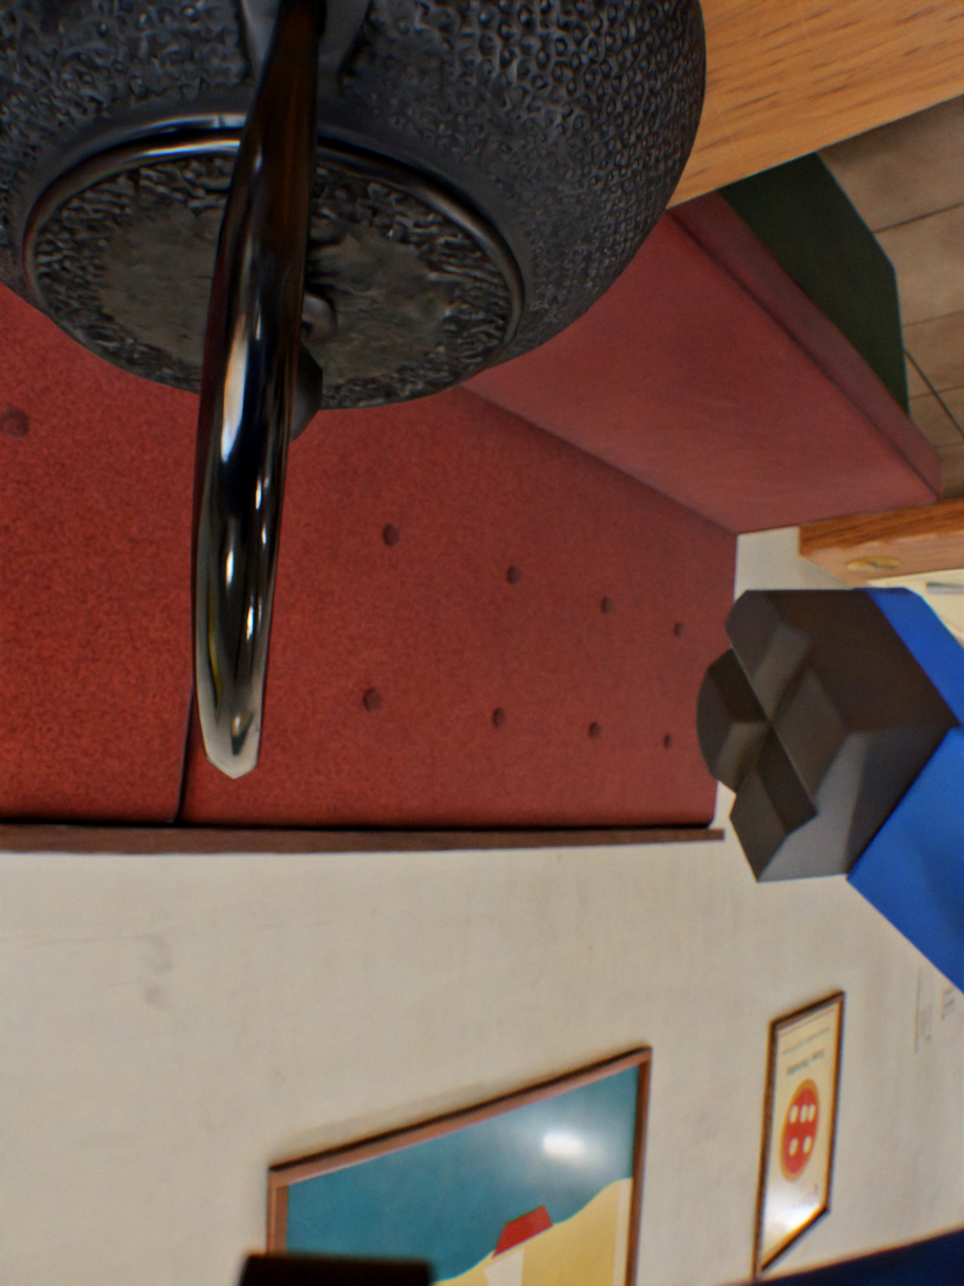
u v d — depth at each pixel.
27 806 0.690
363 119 0.111
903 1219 2.611
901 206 1.241
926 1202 2.822
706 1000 1.622
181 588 0.787
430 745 1.019
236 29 0.099
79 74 0.104
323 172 0.115
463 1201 1.115
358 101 0.109
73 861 0.782
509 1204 1.182
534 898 1.259
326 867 0.995
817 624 0.062
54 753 0.706
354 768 0.939
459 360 0.170
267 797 0.861
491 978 1.185
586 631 1.229
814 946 2.027
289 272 0.076
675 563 1.399
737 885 1.729
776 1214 1.846
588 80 0.115
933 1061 2.863
